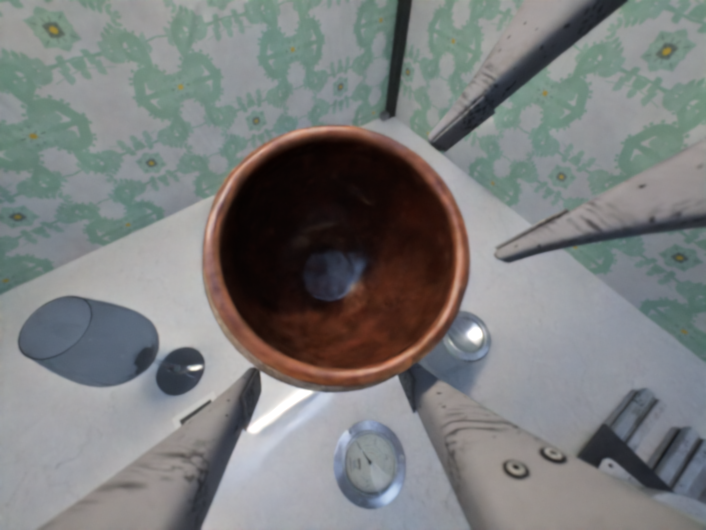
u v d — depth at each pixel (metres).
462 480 0.063
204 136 0.533
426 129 0.712
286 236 0.129
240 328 0.073
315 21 0.509
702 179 0.063
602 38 0.381
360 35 0.578
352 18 0.544
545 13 0.086
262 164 0.085
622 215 0.071
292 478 0.393
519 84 0.098
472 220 0.613
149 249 0.564
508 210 0.629
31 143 0.399
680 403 0.447
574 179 0.497
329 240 0.139
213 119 0.522
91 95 0.401
